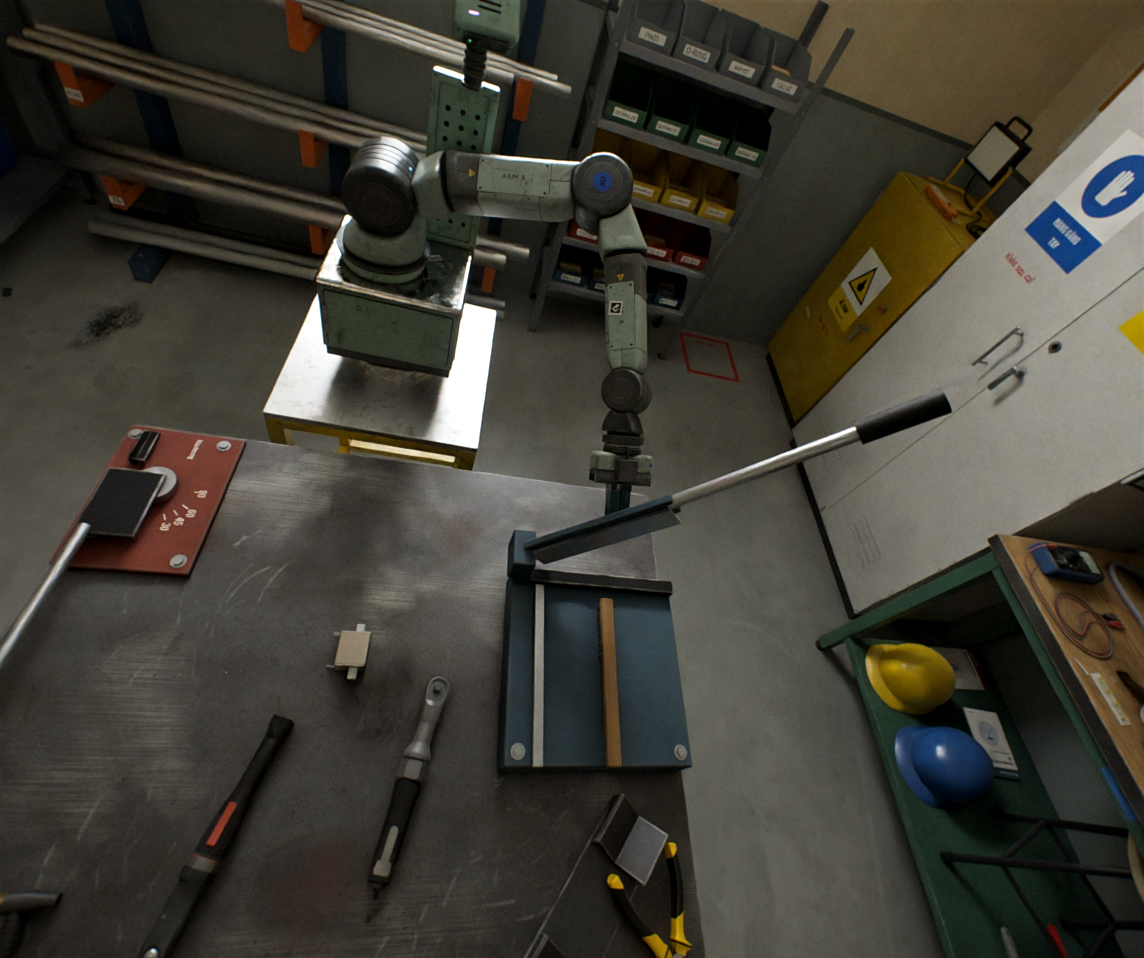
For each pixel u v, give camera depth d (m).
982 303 1.812
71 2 1.832
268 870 0.658
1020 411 1.641
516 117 1.740
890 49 2.023
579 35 1.955
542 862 0.745
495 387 2.386
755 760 1.766
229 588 0.828
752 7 1.907
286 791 0.707
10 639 0.666
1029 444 1.601
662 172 2.159
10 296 1.937
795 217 2.559
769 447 2.705
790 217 2.558
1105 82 2.003
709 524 2.294
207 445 0.938
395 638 0.857
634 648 0.904
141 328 2.023
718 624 2.023
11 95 2.047
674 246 2.361
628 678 0.871
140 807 0.657
